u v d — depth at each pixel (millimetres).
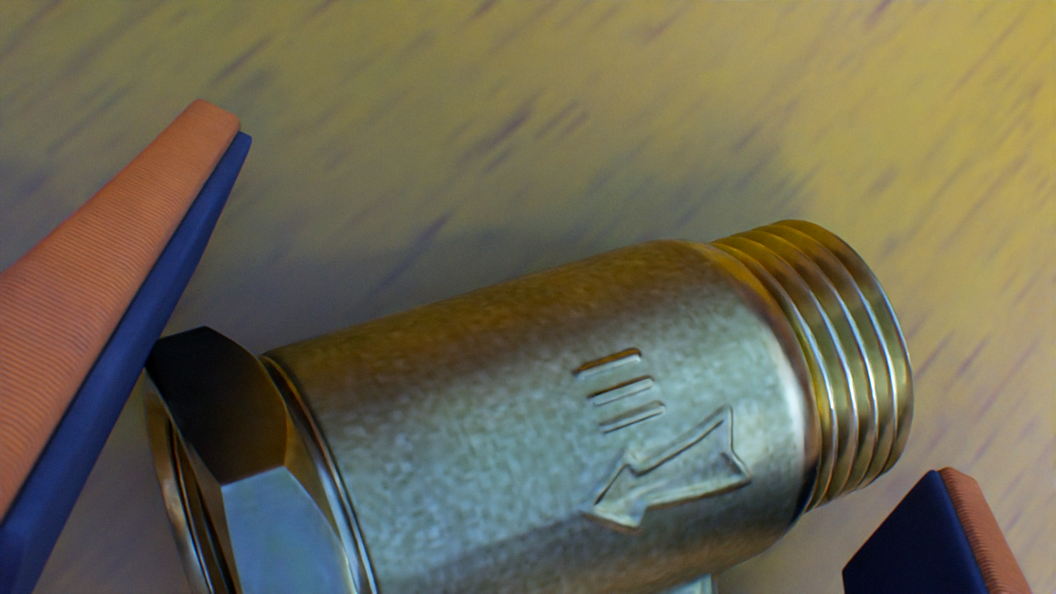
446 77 101
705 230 107
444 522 72
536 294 82
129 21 93
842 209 112
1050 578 116
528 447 75
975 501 92
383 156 99
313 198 96
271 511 67
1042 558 116
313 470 69
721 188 108
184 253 68
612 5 107
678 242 89
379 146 99
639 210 106
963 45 120
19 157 89
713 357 80
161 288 64
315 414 73
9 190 89
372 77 99
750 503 82
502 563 74
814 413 83
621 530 77
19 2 90
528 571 75
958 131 118
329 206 97
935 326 114
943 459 113
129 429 90
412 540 71
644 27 108
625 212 105
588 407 77
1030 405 117
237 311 94
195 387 73
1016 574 85
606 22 107
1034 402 118
